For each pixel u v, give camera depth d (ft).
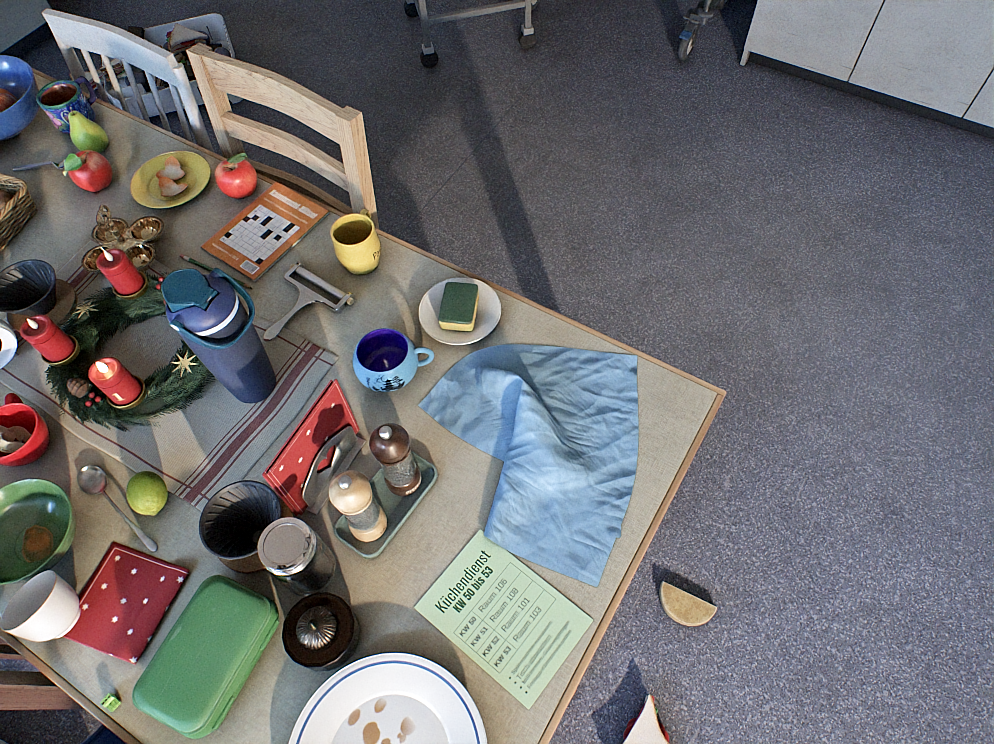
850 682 5.319
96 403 3.760
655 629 5.561
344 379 4.008
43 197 4.837
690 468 6.245
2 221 4.503
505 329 4.146
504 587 3.376
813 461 6.240
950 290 7.135
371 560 3.470
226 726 3.112
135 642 3.264
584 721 5.245
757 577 5.741
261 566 3.371
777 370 6.726
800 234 7.577
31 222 4.720
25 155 5.061
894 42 7.816
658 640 5.519
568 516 3.540
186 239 4.595
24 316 4.182
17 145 5.119
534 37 9.252
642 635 5.542
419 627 3.300
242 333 3.375
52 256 4.559
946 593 5.626
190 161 4.918
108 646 3.287
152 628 3.306
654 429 3.782
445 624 3.297
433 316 4.164
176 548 3.534
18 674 3.241
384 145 8.510
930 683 5.297
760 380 6.677
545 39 9.463
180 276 3.276
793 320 7.013
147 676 3.031
